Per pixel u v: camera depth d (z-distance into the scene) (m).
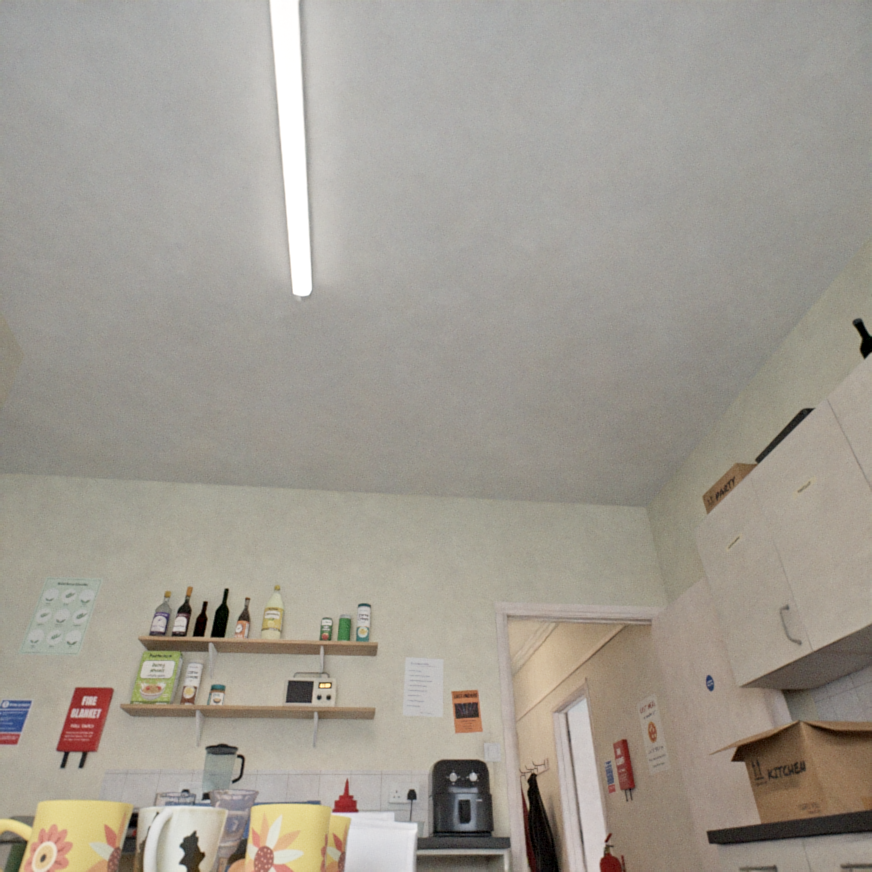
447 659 3.421
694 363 2.999
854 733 1.987
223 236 2.375
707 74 1.914
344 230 2.359
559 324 2.776
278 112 1.968
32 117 1.997
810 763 1.933
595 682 4.847
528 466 3.736
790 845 1.823
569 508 4.090
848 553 1.993
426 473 3.787
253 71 1.891
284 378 3.053
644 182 2.210
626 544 3.986
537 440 3.514
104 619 3.315
